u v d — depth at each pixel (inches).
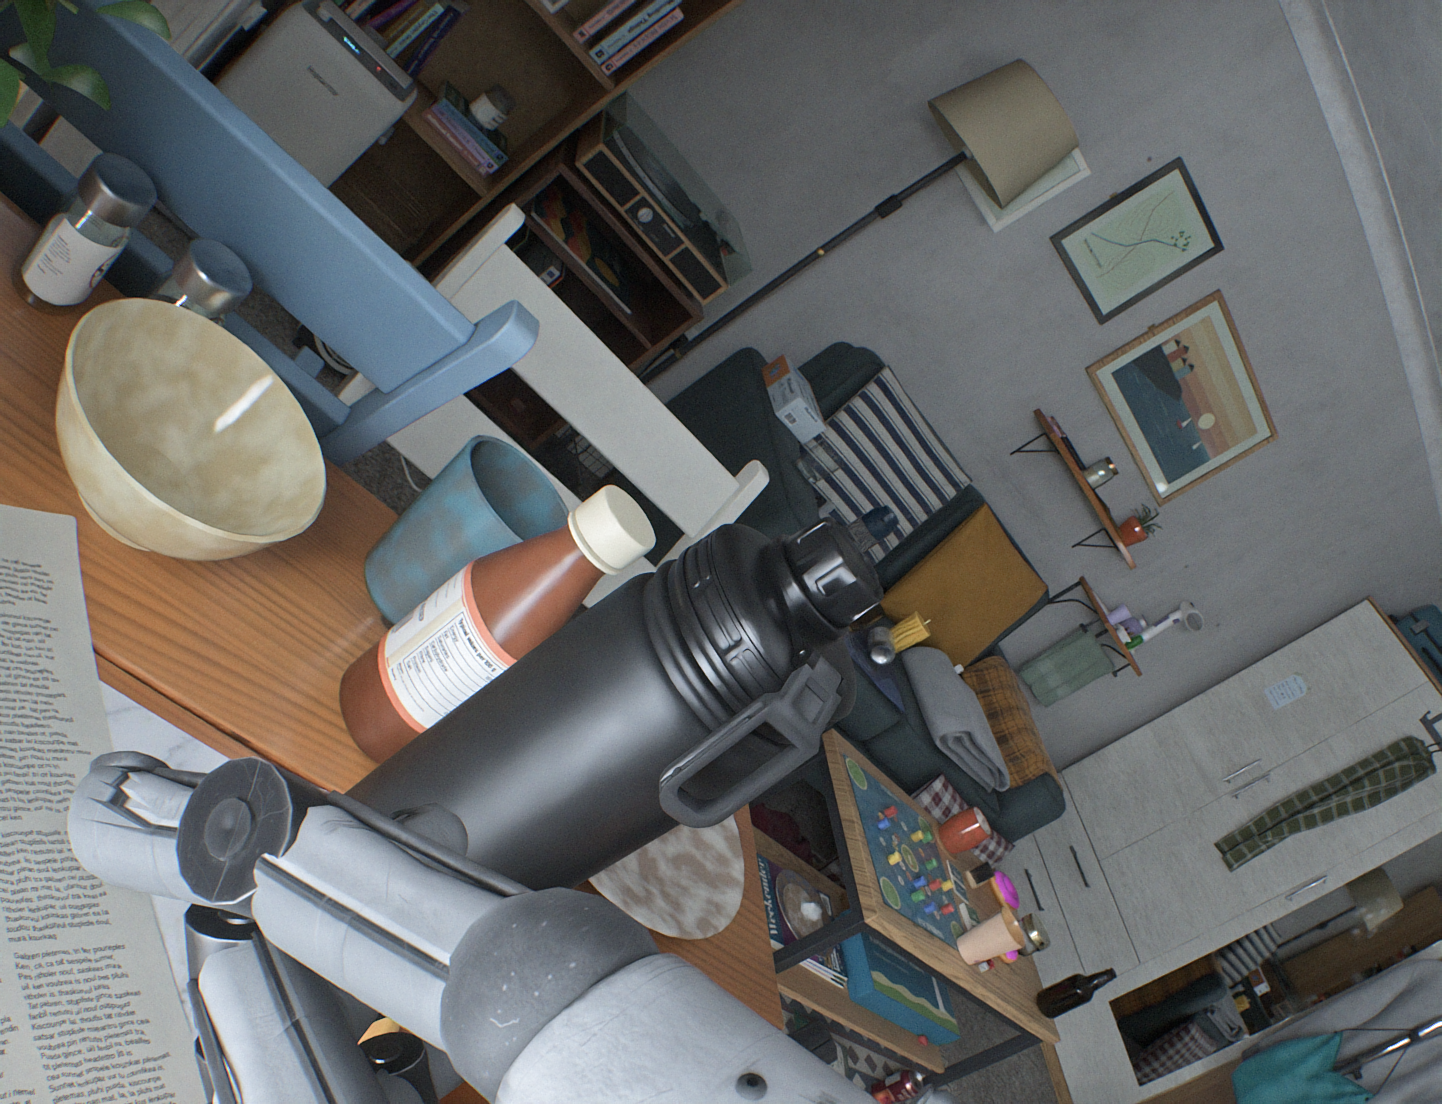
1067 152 83.45
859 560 11.97
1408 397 120.67
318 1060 3.69
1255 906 131.02
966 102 79.59
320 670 17.89
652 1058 3.12
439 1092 6.61
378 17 67.15
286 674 17.05
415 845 4.05
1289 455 125.20
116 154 14.19
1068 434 117.99
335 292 17.57
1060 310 105.76
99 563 14.23
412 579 19.69
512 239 79.75
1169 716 154.19
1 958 10.04
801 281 98.93
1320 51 85.12
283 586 18.03
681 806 11.01
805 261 90.74
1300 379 116.63
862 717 97.47
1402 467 129.41
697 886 24.82
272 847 3.83
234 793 3.96
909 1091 88.51
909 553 114.36
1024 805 113.96
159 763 4.51
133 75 13.13
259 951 4.41
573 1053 3.15
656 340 85.04
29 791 11.44
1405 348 114.49
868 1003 84.42
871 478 100.18
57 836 11.54
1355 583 144.87
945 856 87.71
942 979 77.59
